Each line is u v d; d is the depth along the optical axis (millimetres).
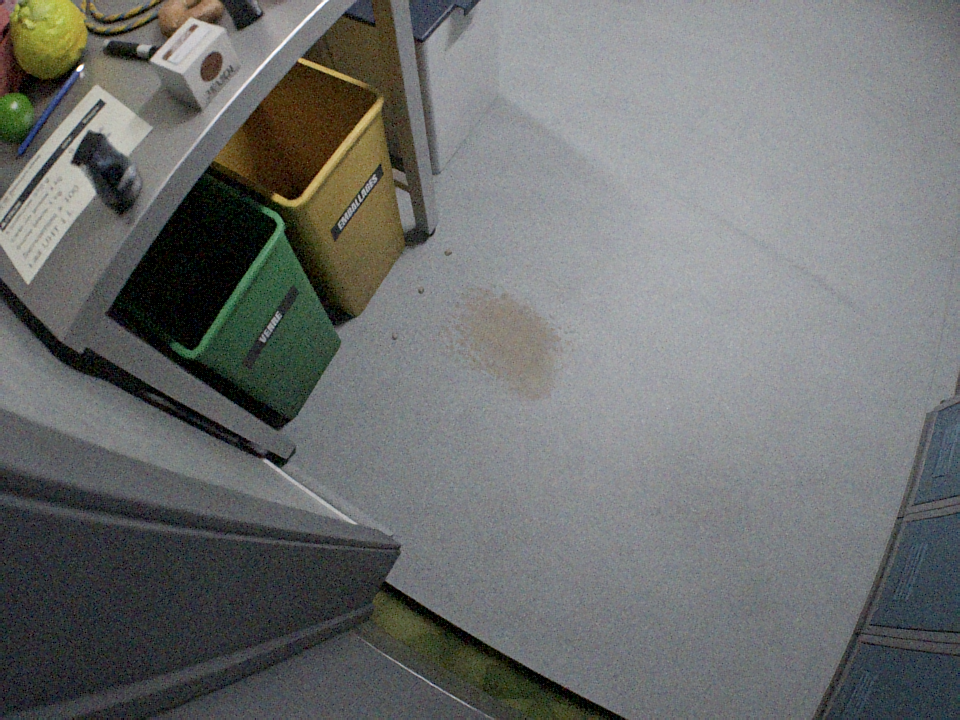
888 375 1365
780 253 1453
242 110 580
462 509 1281
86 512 237
